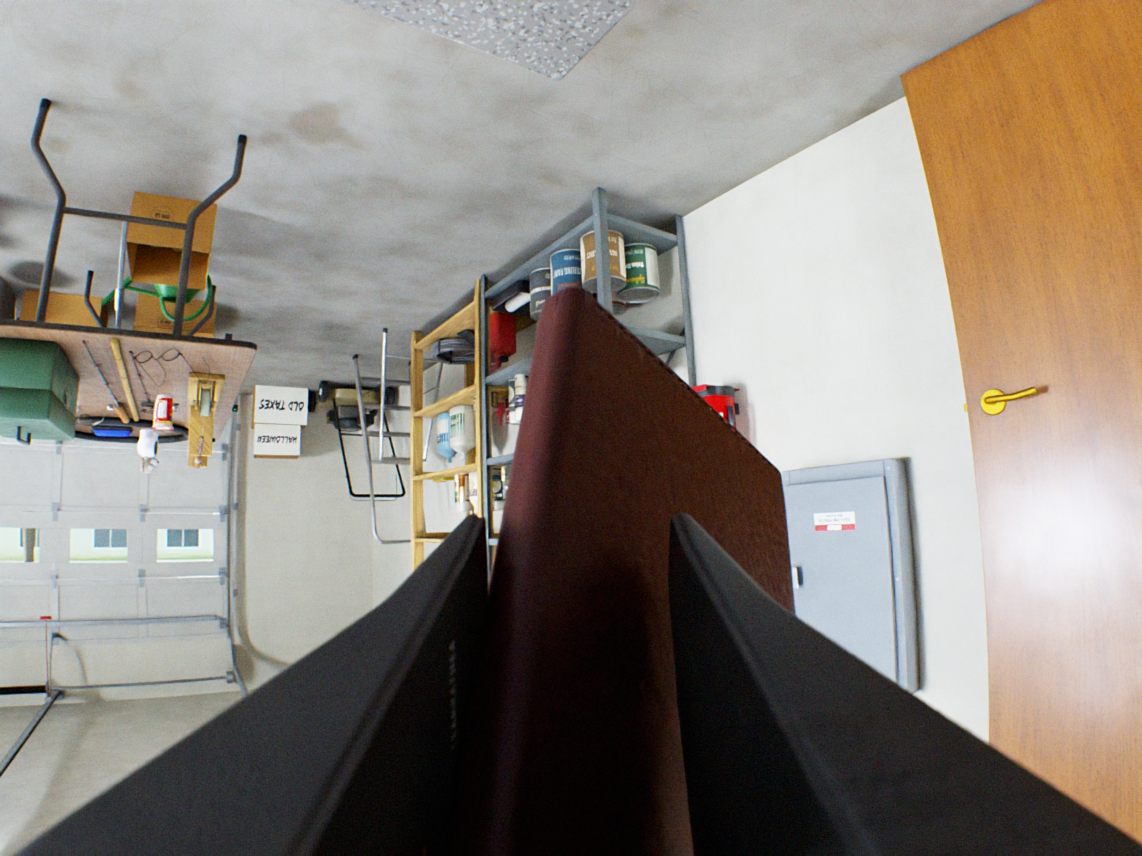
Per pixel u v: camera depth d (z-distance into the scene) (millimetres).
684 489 112
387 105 1615
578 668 76
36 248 2146
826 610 1644
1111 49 1049
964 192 1359
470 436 3263
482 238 2500
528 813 63
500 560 83
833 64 1487
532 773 65
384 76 1494
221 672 4686
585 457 94
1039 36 1177
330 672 51
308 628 5170
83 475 4268
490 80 1546
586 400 101
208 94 1464
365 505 5649
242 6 1186
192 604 4616
